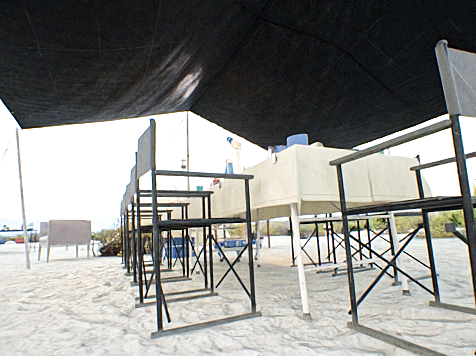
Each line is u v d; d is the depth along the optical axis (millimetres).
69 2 1812
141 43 2448
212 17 2627
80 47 2231
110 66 2602
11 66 2300
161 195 1750
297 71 3630
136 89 3250
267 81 3986
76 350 914
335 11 2860
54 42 2104
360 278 1928
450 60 735
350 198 1183
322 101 3948
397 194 1315
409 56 3038
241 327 1076
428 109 3773
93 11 1936
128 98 3443
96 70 2592
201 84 4317
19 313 1405
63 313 1380
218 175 1212
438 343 825
